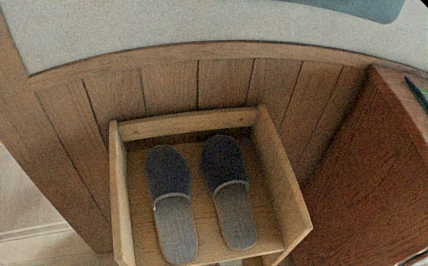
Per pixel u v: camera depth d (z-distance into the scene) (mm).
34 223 1326
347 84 538
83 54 403
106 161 694
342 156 702
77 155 647
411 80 425
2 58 338
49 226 1320
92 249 1214
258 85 537
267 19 387
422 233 437
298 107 611
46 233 1304
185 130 610
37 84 420
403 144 451
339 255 802
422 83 458
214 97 558
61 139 582
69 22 334
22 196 1388
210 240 577
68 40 366
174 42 421
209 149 605
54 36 349
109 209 927
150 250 568
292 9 364
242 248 557
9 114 460
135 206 605
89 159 672
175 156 596
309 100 589
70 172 692
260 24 398
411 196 459
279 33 417
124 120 576
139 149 678
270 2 352
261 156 624
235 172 569
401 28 360
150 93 520
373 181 586
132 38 397
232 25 398
